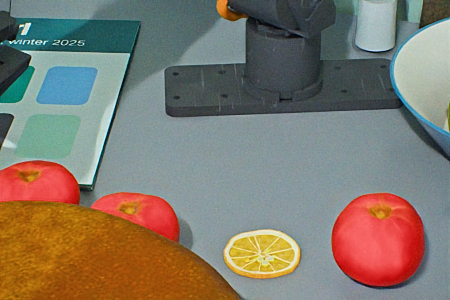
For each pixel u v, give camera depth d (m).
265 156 0.886
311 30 0.891
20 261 0.627
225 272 0.769
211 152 0.892
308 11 0.877
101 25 1.063
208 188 0.851
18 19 1.075
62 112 0.933
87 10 1.102
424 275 0.764
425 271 0.767
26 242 0.640
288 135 0.911
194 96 0.944
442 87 0.926
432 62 0.926
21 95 0.957
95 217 0.655
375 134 0.911
